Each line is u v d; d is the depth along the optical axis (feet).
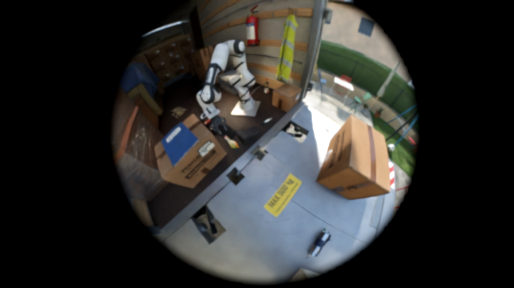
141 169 0.990
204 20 3.651
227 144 2.595
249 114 3.314
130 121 1.031
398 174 3.283
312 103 8.638
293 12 1.671
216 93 1.786
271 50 3.235
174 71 6.722
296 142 2.639
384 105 6.835
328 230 1.171
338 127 3.001
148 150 1.382
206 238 1.100
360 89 8.521
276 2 1.632
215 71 1.524
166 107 4.045
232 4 2.206
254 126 2.959
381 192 0.761
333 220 1.294
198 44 6.197
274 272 0.678
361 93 8.685
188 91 5.023
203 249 0.890
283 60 2.622
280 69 3.057
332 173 1.397
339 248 0.818
